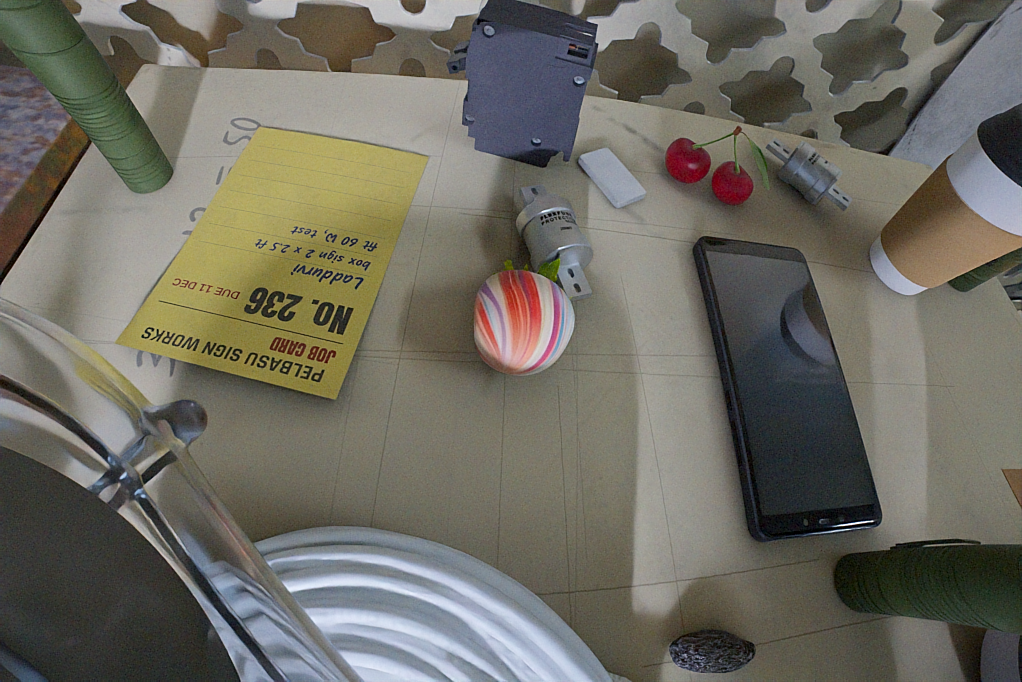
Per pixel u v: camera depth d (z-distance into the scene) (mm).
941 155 467
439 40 473
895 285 273
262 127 262
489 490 192
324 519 177
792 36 389
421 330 219
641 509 197
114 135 198
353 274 226
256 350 196
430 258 237
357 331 211
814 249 283
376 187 252
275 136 260
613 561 186
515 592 131
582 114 305
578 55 217
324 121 271
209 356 190
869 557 180
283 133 262
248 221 232
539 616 129
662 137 307
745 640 173
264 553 124
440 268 236
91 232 216
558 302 191
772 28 452
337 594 120
